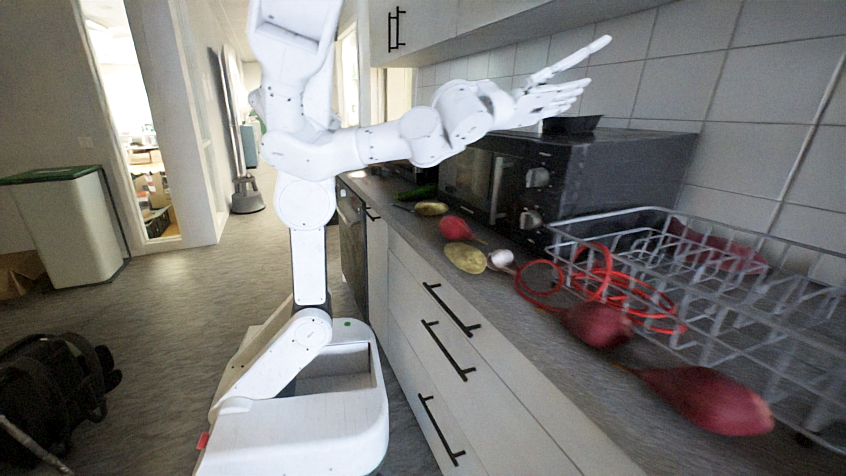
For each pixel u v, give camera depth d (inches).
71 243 84.70
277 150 23.45
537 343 17.62
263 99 22.31
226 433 33.21
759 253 24.48
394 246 42.61
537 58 41.95
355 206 59.03
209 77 140.20
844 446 12.03
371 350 43.64
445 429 33.97
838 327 17.92
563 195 23.04
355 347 45.61
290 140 22.73
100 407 47.90
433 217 37.08
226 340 66.20
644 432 12.81
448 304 29.92
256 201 145.33
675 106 28.40
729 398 11.76
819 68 20.82
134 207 102.93
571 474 18.15
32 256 90.13
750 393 11.74
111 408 52.01
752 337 16.47
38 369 38.97
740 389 11.85
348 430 33.02
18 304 81.73
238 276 91.06
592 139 23.80
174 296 82.54
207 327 70.35
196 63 116.41
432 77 68.55
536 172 24.10
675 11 27.60
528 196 26.22
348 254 72.06
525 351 18.48
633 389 14.67
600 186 23.76
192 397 53.42
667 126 29.15
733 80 24.70
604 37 18.37
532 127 29.81
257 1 18.09
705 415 12.02
